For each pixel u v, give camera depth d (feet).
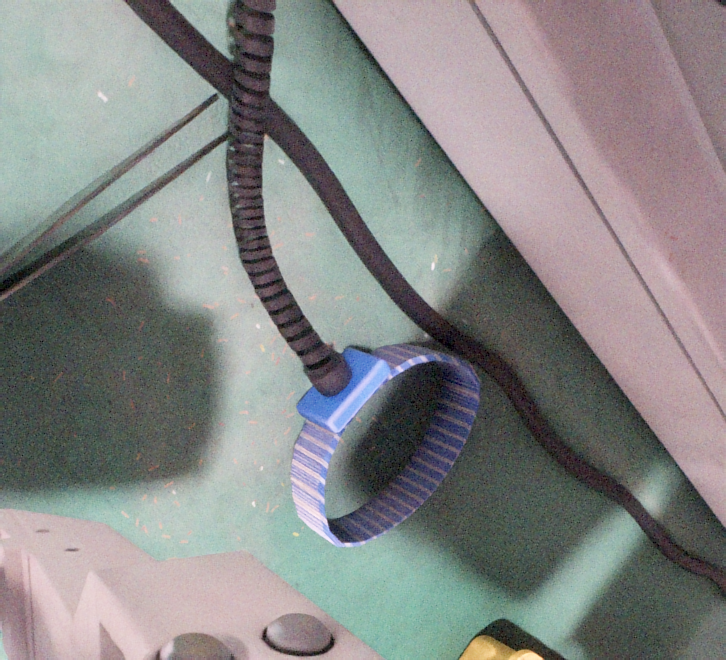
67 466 0.715
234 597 0.249
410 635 1.060
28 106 0.581
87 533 0.383
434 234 0.807
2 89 0.568
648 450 1.154
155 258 0.675
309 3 0.649
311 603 0.252
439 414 0.903
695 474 1.165
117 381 0.704
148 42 0.602
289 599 0.252
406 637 1.058
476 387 0.849
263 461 0.820
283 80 0.665
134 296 0.679
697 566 1.330
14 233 0.612
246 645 0.223
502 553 1.085
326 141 0.707
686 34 0.533
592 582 1.228
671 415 1.010
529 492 1.058
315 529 0.861
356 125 0.715
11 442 0.680
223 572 0.264
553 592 1.186
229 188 0.681
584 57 0.564
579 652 1.297
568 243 0.766
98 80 0.596
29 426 0.682
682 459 1.139
